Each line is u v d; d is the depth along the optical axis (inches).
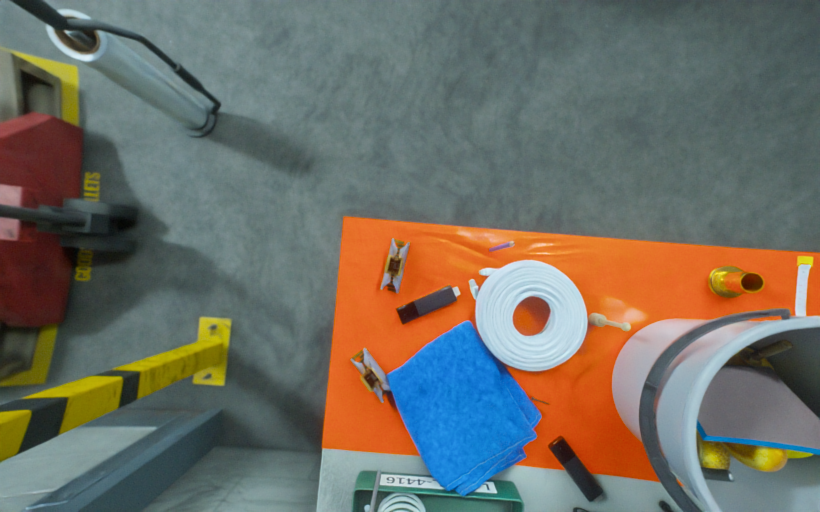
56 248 60.27
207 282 63.67
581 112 64.41
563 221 64.00
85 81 64.34
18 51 64.38
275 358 63.41
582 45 64.65
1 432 33.53
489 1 64.78
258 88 64.39
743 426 21.63
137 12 64.60
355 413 28.04
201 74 64.42
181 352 54.43
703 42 64.67
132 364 47.47
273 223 63.90
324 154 64.18
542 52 64.62
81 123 64.19
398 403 26.57
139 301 63.58
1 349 62.79
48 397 37.21
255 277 63.70
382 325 28.19
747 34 64.68
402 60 64.55
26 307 57.76
